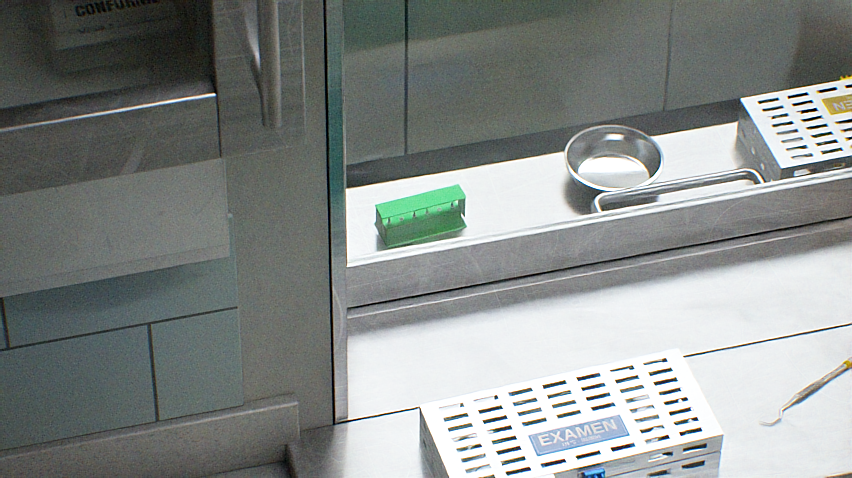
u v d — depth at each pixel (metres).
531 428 1.856
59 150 1.263
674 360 1.909
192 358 1.817
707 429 1.858
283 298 1.811
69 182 1.279
